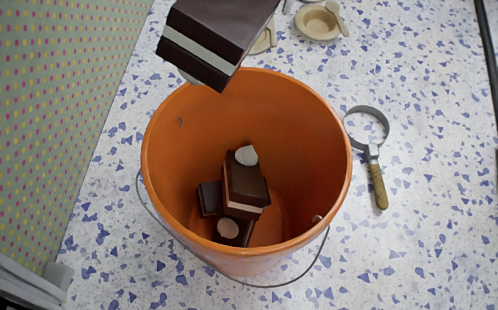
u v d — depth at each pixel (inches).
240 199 23.31
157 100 34.63
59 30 23.62
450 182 32.76
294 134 25.53
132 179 31.27
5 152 20.42
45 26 22.03
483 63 39.04
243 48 10.03
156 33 38.02
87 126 30.06
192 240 18.34
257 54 37.52
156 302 27.35
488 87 37.66
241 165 25.72
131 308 27.06
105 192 30.66
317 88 36.17
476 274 29.39
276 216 30.39
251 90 24.00
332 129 22.13
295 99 23.45
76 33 25.78
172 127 22.98
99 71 30.45
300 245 18.93
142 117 33.79
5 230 21.42
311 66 37.26
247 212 23.81
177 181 25.95
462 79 37.85
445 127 35.18
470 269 29.54
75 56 26.26
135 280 27.91
